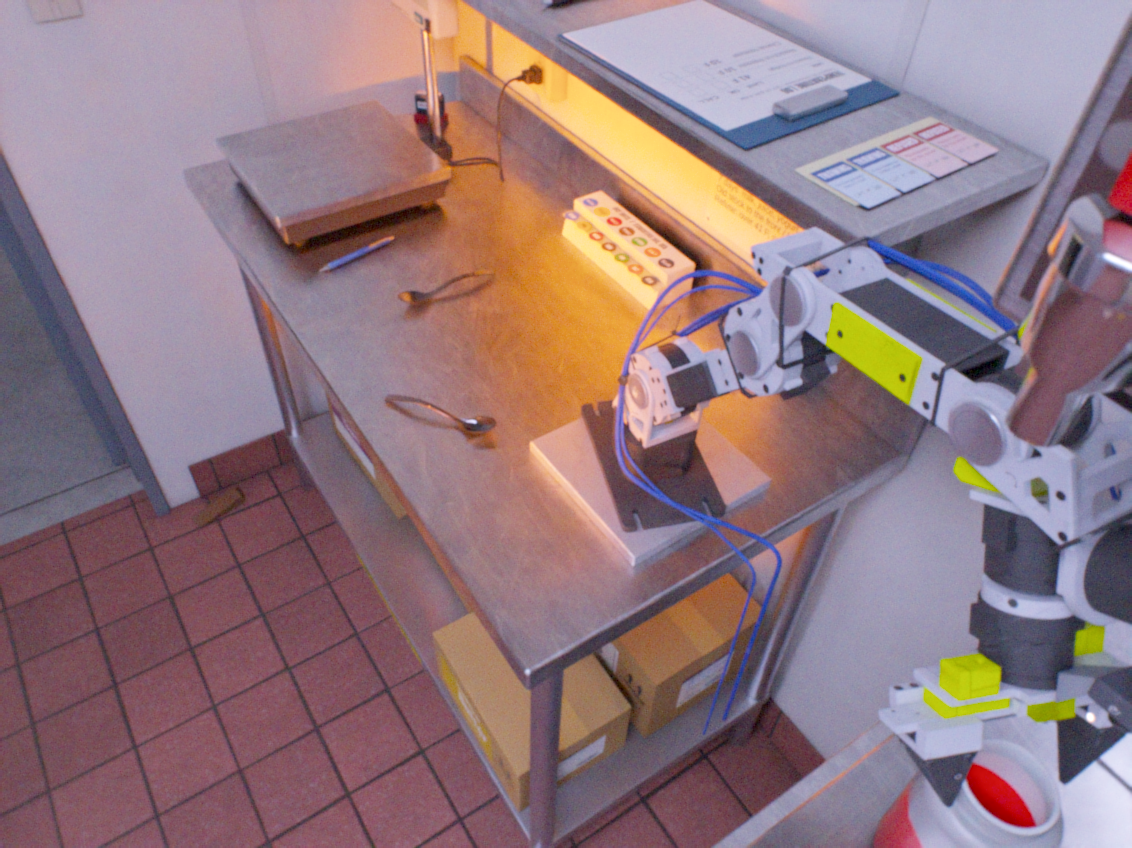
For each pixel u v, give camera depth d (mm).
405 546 1826
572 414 1156
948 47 880
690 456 1030
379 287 1341
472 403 1165
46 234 1572
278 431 2168
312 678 1825
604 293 1347
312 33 1615
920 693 591
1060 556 521
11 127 1437
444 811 1641
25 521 2092
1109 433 532
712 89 910
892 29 925
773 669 1522
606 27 1020
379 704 1788
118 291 1714
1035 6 795
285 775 1680
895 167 806
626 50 975
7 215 1635
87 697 1783
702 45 991
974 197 789
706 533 1022
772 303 677
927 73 910
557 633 921
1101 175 245
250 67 1591
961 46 868
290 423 2008
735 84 920
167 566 2012
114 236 1642
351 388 1179
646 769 1507
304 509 2142
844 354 626
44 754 1697
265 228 1446
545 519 1029
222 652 1861
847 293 633
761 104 888
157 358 1854
